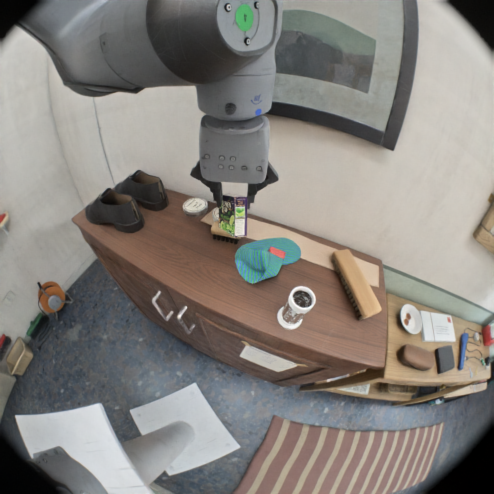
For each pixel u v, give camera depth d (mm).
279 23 91
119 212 412
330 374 375
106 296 1214
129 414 654
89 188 949
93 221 468
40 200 796
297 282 381
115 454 111
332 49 191
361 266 416
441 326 358
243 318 320
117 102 450
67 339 881
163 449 307
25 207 684
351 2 98
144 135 509
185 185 582
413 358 293
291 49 220
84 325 1003
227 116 165
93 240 492
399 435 459
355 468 379
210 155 234
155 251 419
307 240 472
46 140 680
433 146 214
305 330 306
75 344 877
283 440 631
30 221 749
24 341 663
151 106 427
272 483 403
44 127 618
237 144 215
